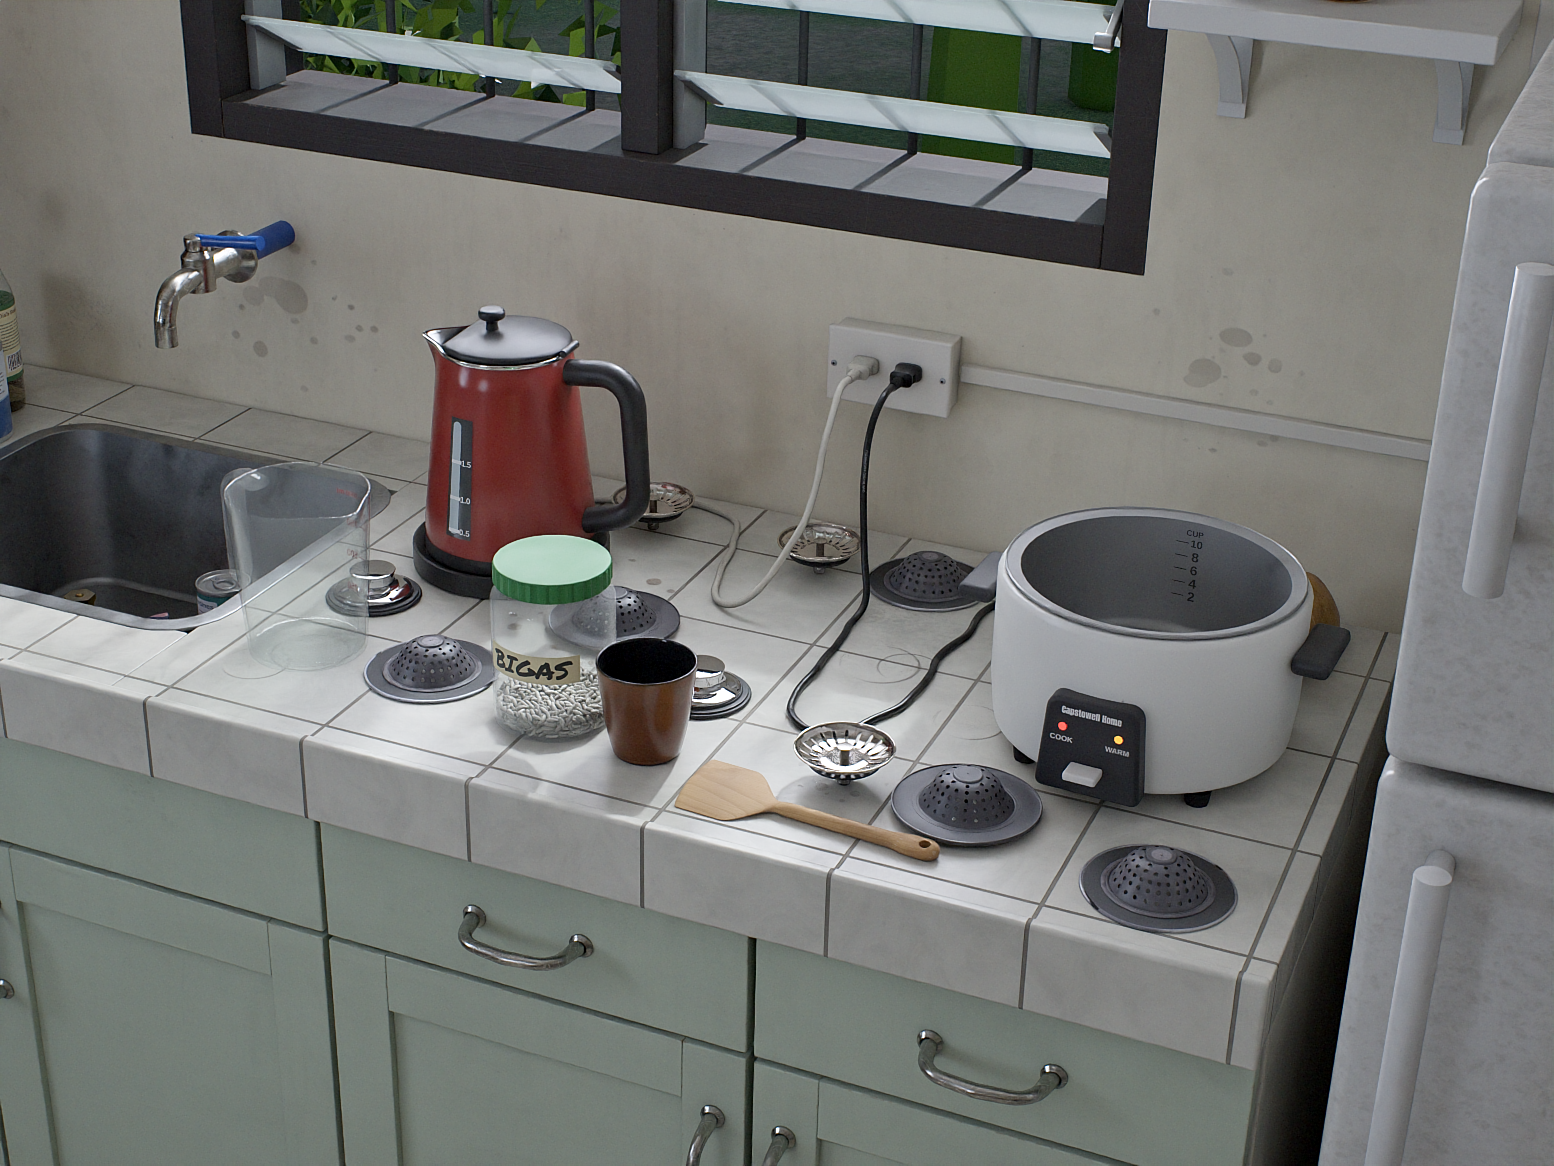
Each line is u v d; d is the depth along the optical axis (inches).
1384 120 73.73
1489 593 49.34
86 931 80.69
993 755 71.98
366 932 74.77
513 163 87.14
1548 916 54.39
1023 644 68.93
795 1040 69.35
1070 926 63.61
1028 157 84.69
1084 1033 65.01
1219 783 68.74
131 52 92.11
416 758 70.96
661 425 89.13
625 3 83.55
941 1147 68.75
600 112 90.93
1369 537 79.48
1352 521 79.50
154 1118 83.25
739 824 67.97
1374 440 77.55
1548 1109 56.43
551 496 80.41
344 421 95.20
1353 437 77.80
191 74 91.38
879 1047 68.17
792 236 83.70
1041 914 64.10
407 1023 76.14
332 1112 78.85
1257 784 70.77
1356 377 77.43
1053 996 63.96
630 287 87.25
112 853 78.10
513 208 87.92
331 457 92.07
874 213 82.05
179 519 93.79
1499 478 48.23
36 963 82.45
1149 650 66.34
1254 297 77.74
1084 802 69.56
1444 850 54.78
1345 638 69.40
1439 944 53.47
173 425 94.69
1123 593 75.41
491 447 79.25
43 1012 83.38
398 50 90.29
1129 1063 64.81
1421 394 76.78
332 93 92.61
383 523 86.51
